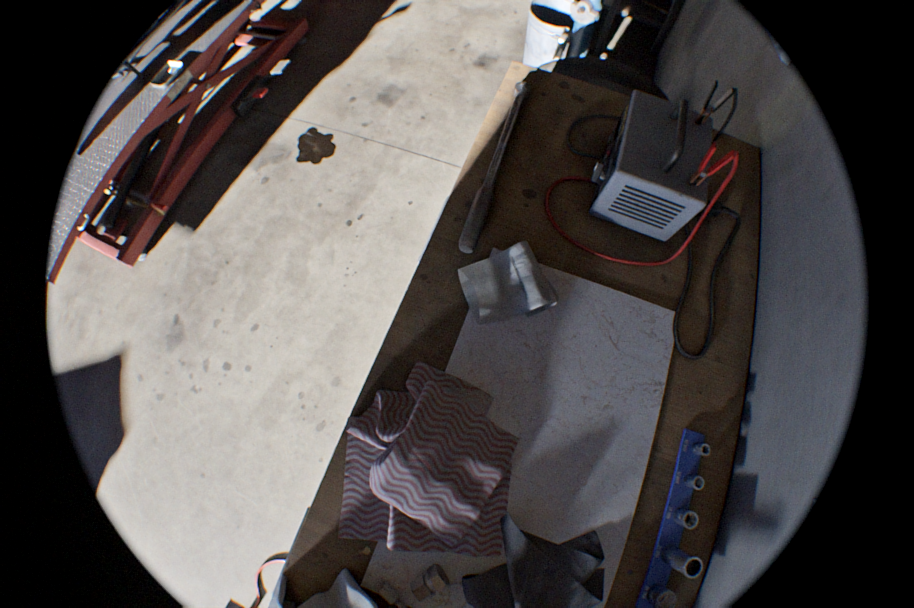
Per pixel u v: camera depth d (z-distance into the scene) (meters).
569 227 0.634
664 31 1.885
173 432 1.345
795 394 0.441
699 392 0.543
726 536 0.458
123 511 1.226
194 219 1.658
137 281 1.553
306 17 2.153
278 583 0.449
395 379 0.548
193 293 1.536
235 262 1.585
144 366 1.428
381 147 1.789
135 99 1.313
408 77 1.951
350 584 0.436
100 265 1.580
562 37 1.450
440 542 0.471
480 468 0.488
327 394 1.407
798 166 0.564
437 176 1.735
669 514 0.482
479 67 1.981
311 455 1.334
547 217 0.640
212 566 1.187
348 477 0.502
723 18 1.068
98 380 1.400
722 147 0.702
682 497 0.489
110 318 1.494
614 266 0.610
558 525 0.482
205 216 1.663
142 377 1.412
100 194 1.201
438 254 0.615
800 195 0.545
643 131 0.543
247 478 1.300
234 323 1.495
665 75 1.731
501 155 0.657
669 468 0.507
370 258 1.594
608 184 0.548
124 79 1.371
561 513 0.487
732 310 0.587
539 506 0.490
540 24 1.614
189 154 1.653
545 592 0.445
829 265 0.442
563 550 0.468
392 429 0.490
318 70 1.977
